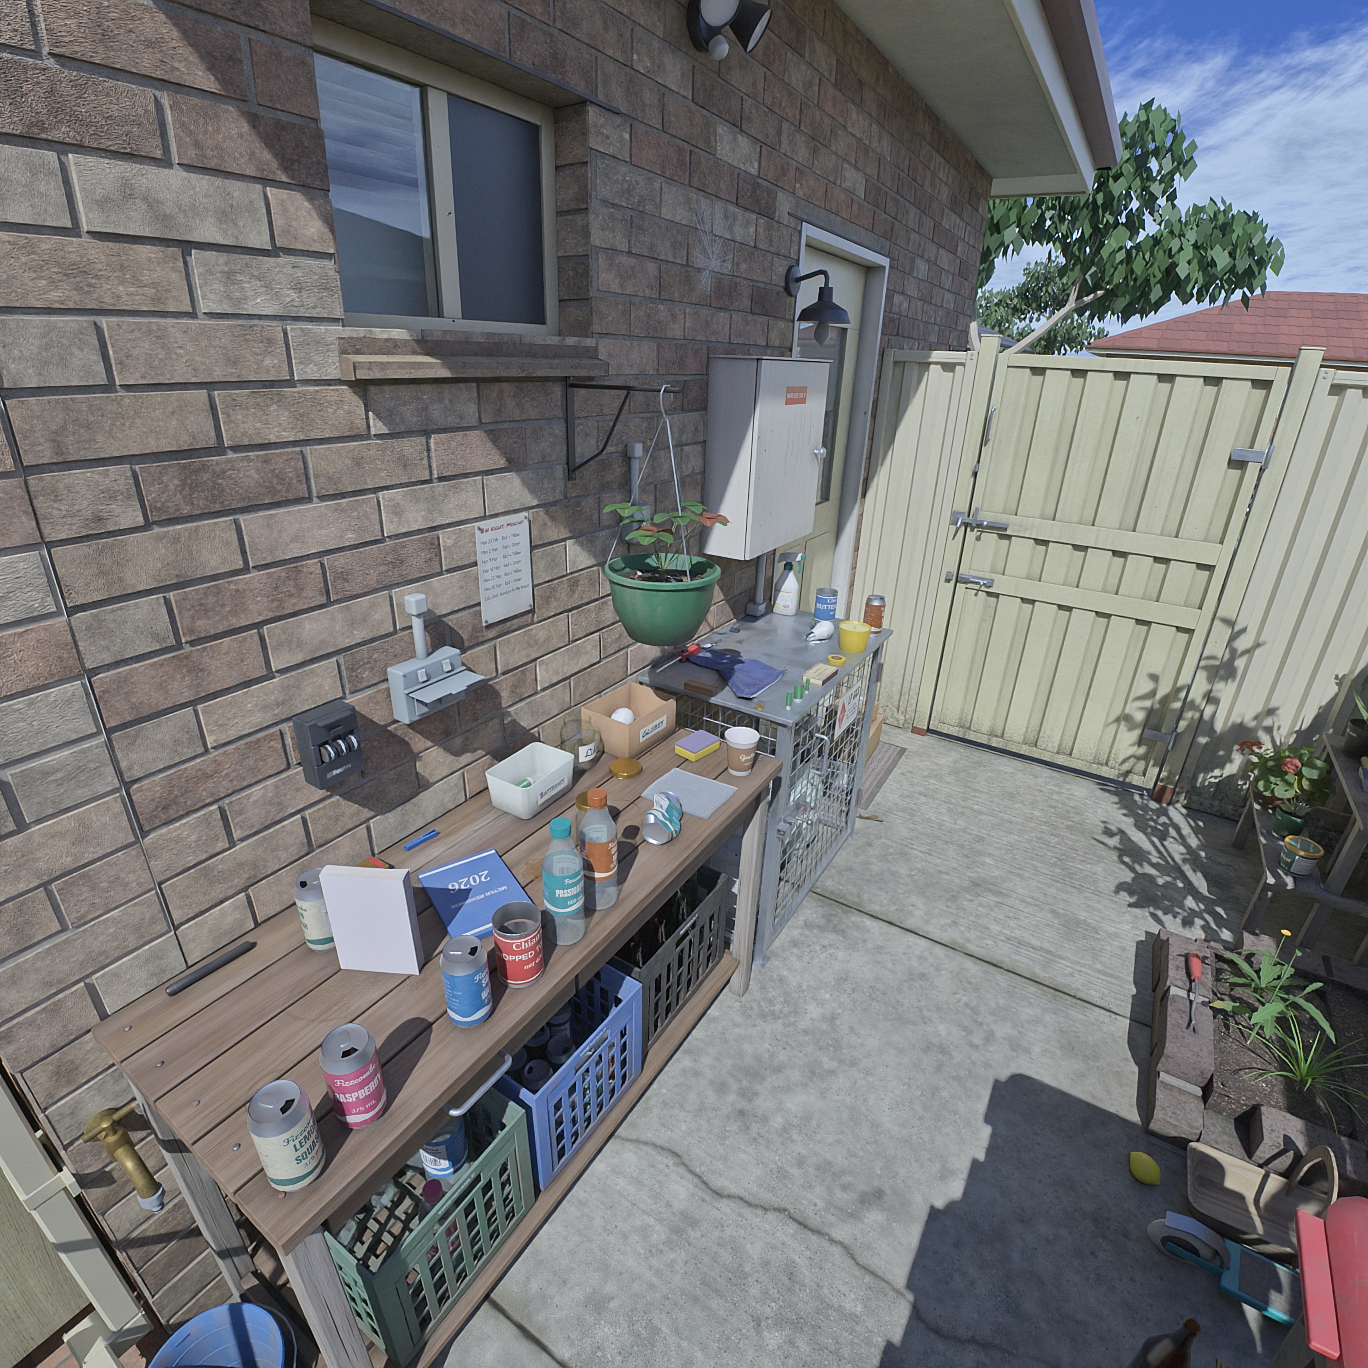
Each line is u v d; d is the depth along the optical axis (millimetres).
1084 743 3152
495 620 1508
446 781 1508
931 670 3417
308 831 1253
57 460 821
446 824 1487
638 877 1353
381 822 1385
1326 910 2168
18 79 699
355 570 1203
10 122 704
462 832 1464
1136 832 2842
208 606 1013
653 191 1590
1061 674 3110
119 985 1026
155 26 783
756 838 1824
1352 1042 1607
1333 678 2609
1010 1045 1923
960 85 2617
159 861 1039
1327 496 2444
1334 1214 710
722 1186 1571
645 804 1576
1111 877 2582
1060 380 2748
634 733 1729
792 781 2511
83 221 783
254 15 863
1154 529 2741
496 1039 1020
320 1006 1058
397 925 1081
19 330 760
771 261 2108
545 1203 1397
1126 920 2376
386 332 1140
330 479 1124
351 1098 856
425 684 1313
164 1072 944
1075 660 3060
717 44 1544
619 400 1675
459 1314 1216
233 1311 1157
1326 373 2311
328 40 1023
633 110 1468
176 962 1094
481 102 1267
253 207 926
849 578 3420
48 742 883
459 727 1506
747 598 2530
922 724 3534
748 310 2060
